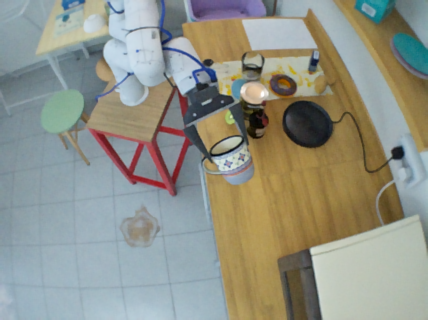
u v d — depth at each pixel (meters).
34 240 1.672
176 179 1.712
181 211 1.761
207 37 1.139
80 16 1.496
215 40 1.130
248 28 1.162
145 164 1.891
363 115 0.934
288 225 0.824
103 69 1.667
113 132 1.123
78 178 1.857
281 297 0.738
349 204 0.842
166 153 1.920
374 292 0.494
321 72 1.054
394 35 0.497
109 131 1.125
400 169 0.681
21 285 1.530
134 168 1.751
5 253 1.619
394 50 0.496
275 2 1.482
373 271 0.514
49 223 1.725
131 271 1.610
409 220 0.554
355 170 0.889
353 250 0.537
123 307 1.515
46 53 1.447
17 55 2.082
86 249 1.660
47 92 2.184
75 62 2.311
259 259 0.786
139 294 1.552
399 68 0.490
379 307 0.478
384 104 0.808
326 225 0.819
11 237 1.672
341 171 0.888
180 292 1.560
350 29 0.895
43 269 1.591
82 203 1.785
